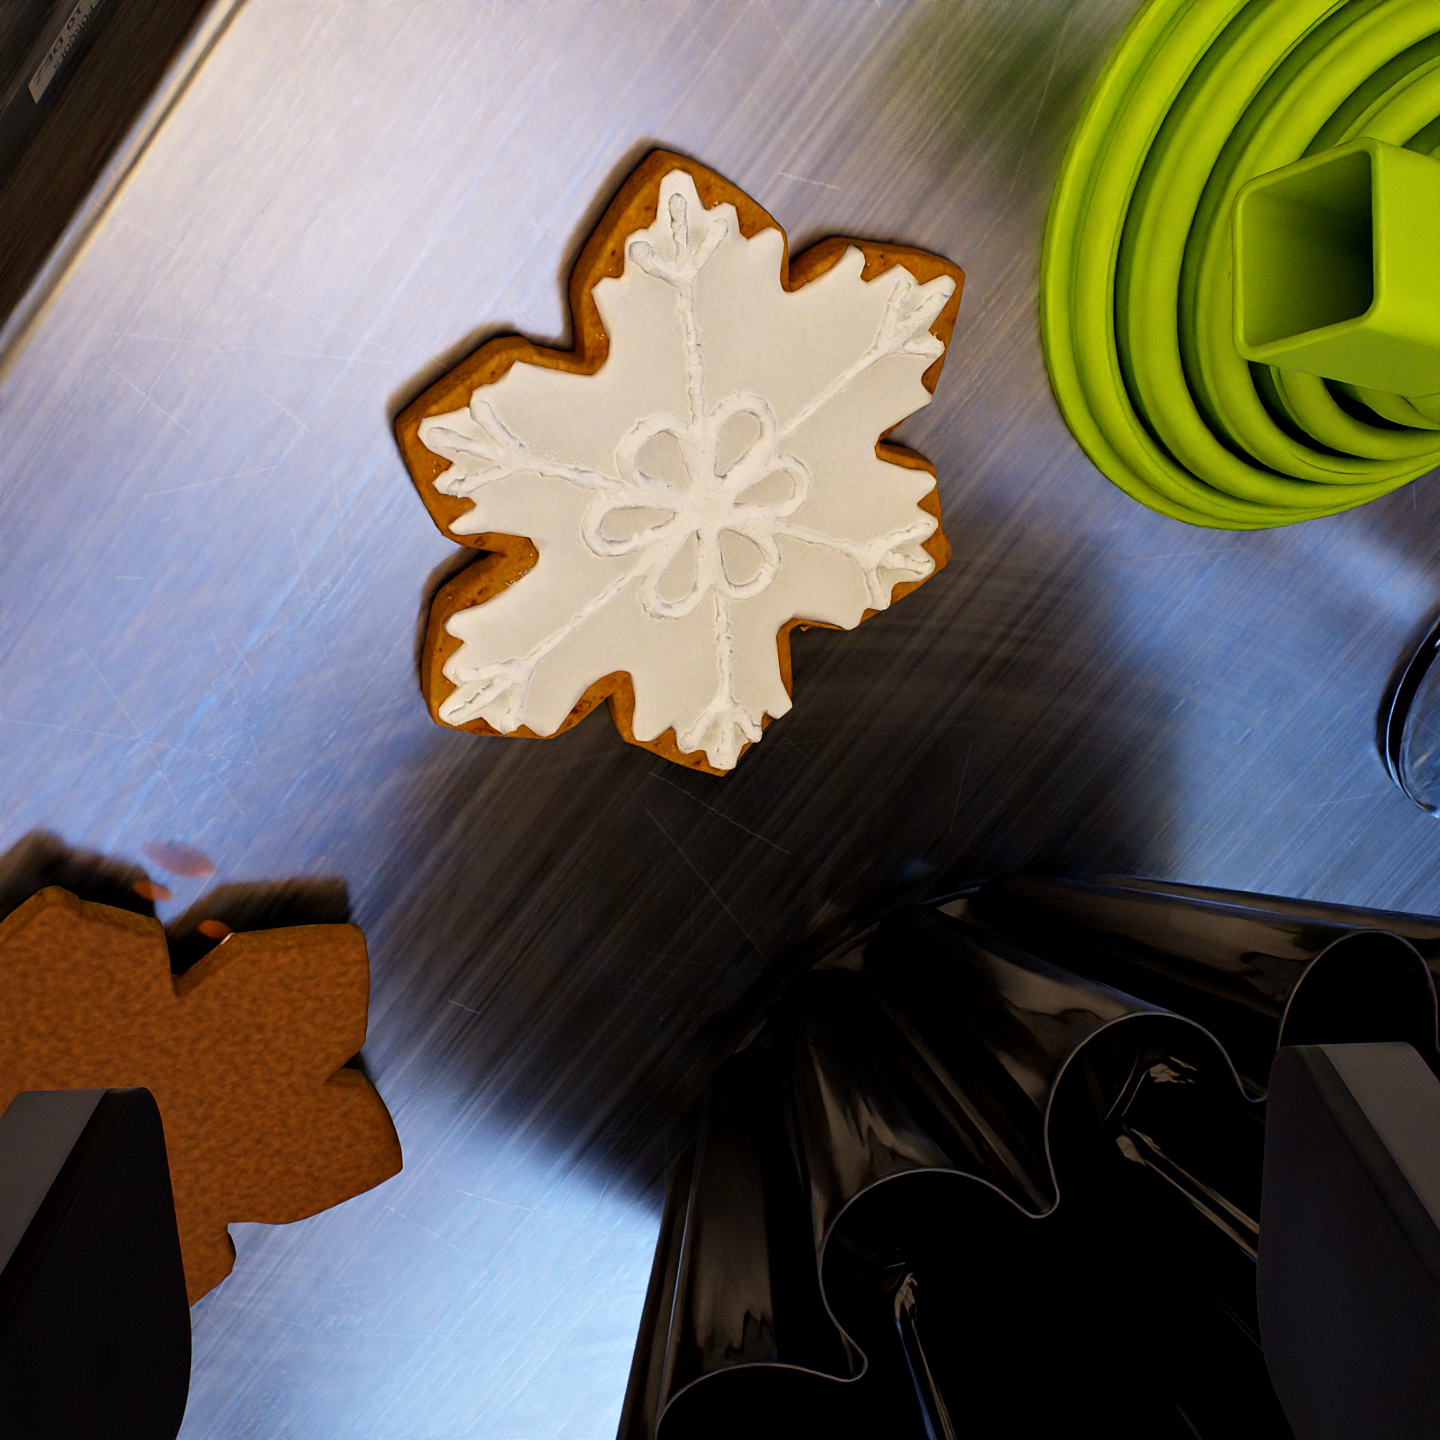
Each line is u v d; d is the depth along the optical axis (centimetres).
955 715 35.4
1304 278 26.8
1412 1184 9.4
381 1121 33.7
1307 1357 10.7
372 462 28.0
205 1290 34.2
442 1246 37.6
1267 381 31.1
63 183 25.4
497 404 27.5
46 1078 30.3
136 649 28.1
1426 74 28.4
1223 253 29.4
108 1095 10.8
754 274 28.0
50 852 29.4
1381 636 38.9
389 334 27.1
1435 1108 10.1
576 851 33.5
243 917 31.5
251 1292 36.2
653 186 26.8
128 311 25.4
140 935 29.6
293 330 26.5
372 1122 33.6
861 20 27.3
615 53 26.2
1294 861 41.7
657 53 26.4
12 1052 29.8
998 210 29.9
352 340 26.9
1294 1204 10.9
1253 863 41.2
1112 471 33.4
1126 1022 30.7
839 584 31.7
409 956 33.3
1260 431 31.4
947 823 36.8
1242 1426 32.3
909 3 27.5
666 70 26.6
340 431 27.6
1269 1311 11.4
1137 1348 33.4
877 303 29.1
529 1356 40.4
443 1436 40.7
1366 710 40.0
